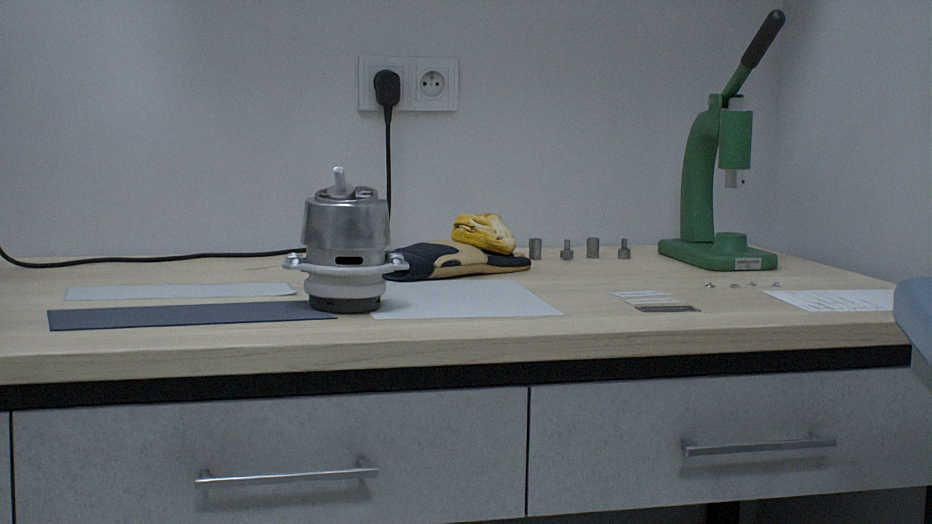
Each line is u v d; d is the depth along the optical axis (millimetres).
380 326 1417
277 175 1966
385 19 1977
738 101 1874
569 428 1443
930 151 1784
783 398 1511
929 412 1568
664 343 1436
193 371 1299
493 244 1796
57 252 1894
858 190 1953
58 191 1883
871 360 1543
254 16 1924
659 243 2019
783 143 2159
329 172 1986
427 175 2029
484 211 2062
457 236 1812
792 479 1529
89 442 1303
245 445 1347
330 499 1379
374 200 1485
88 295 1568
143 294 1578
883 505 1908
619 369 1456
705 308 1563
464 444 1412
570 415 1441
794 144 2126
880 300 1638
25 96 1853
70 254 1900
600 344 1415
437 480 1409
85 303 1520
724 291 1688
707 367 1486
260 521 1362
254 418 1345
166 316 1443
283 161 1965
